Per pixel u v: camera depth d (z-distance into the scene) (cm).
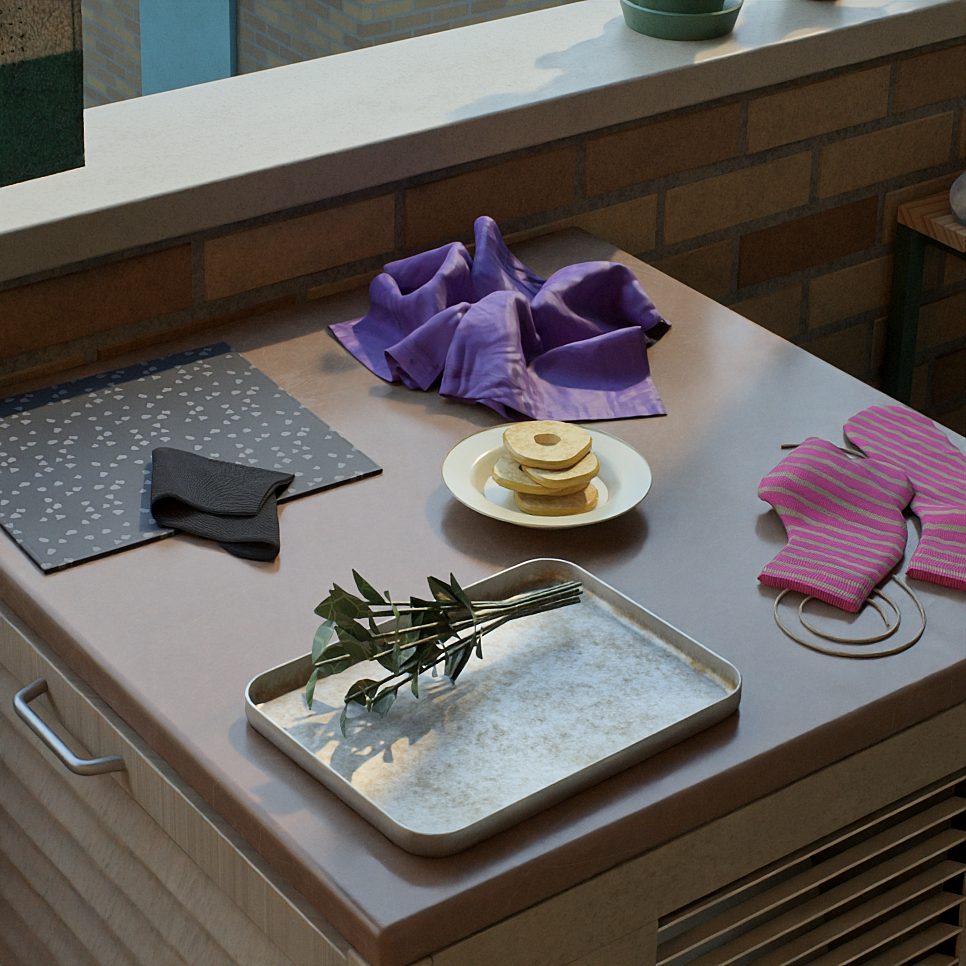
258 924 161.9
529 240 242.1
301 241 228.3
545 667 174.2
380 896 151.4
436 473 199.4
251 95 237.4
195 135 227.6
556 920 157.8
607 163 249.0
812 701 171.8
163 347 218.4
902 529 191.2
